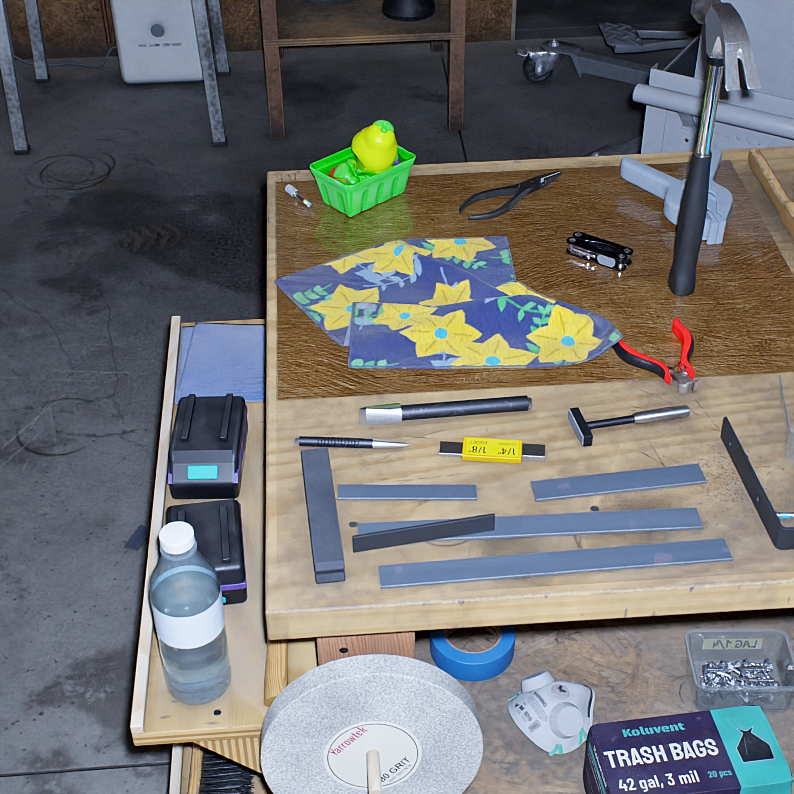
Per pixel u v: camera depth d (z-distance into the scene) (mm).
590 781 1610
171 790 1504
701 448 1268
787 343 1394
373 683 1167
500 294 1442
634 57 3799
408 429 1295
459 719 1199
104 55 3840
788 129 1885
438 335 1404
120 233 3096
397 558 1159
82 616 2176
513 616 1137
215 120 3375
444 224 1587
